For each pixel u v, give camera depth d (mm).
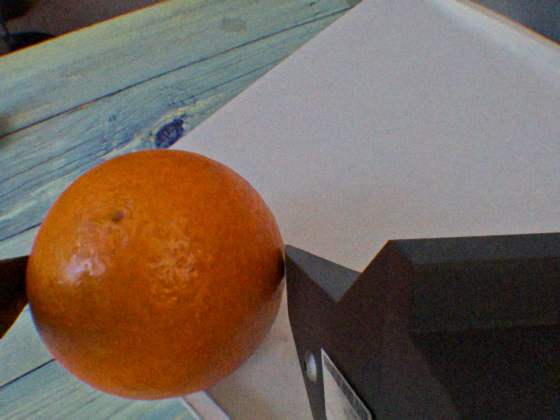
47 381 348
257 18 578
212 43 549
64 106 486
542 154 189
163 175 90
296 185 173
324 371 60
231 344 89
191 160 100
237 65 533
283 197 170
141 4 1739
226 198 94
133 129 476
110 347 79
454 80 208
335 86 200
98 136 469
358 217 168
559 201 178
